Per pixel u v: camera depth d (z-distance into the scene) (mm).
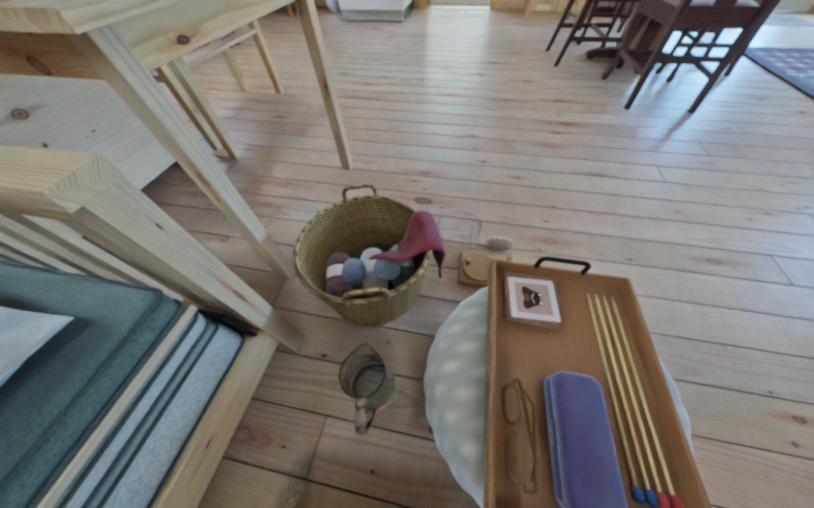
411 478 597
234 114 1691
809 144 1343
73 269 605
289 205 1158
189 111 1274
